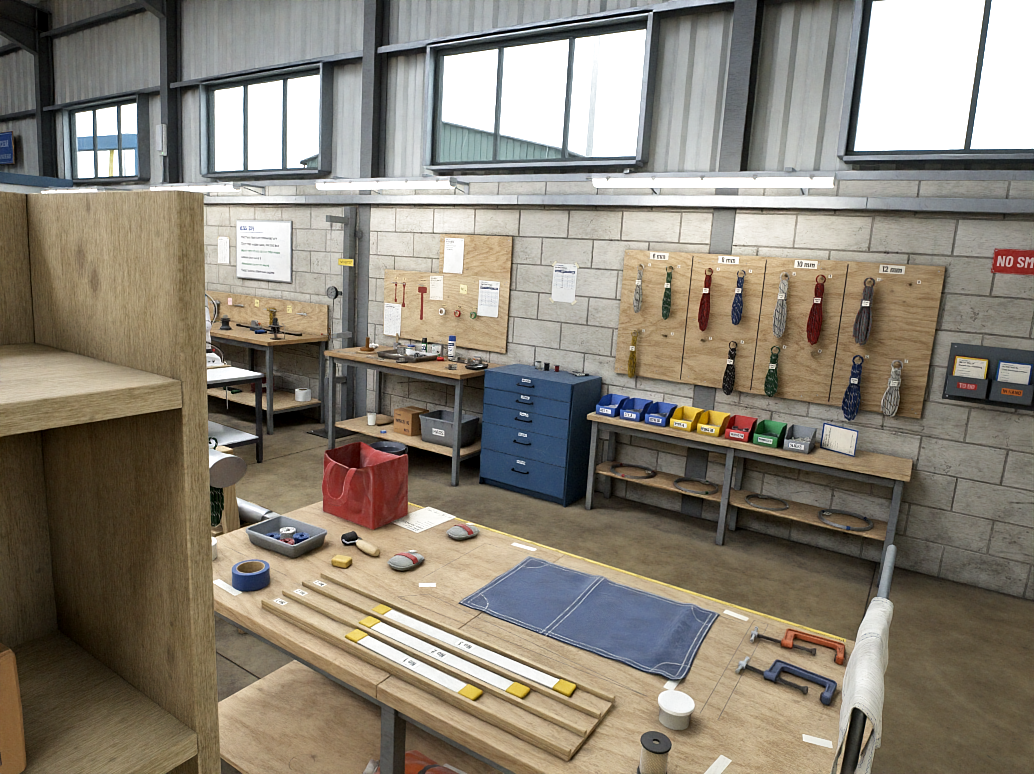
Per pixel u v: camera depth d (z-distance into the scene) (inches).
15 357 18.50
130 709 19.35
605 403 192.99
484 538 92.43
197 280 16.74
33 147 401.58
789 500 175.43
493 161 220.65
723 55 180.15
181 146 315.71
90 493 20.35
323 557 83.55
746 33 169.18
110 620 20.70
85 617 21.69
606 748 53.15
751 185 153.53
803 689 61.30
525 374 197.95
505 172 221.15
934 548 160.26
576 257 202.97
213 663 18.79
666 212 186.34
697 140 187.32
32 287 20.87
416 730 87.28
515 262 214.83
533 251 210.76
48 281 20.21
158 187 280.75
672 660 65.58
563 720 54.70
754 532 183.18
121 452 18.96
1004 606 147.21
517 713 56.06
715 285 180.55
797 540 177.73
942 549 159.46
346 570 80.54
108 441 19.31
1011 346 147.15
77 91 365.56
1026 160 144.13
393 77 243.14
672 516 191.69
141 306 17.44
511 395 198.16
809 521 161.53
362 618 69.27
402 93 240.38
